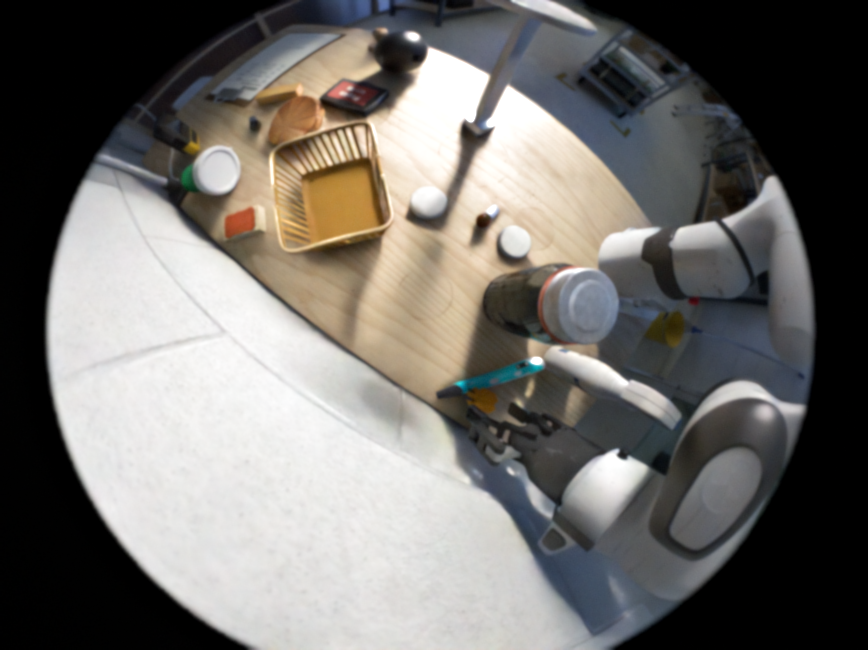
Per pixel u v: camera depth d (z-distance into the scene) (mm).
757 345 665
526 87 977
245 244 296
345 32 207
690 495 58
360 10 615
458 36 829
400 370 351
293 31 174
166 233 186
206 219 277
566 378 304
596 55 556
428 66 257
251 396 139
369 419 226
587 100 1004
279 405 154
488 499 219
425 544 119
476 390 329
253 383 151
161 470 51
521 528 193
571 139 304
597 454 164
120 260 93
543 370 373
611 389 234
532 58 903
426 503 161
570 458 167
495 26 786
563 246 339
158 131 118
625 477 122
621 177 1139
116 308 75
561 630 55
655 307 326
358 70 248
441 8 535
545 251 338
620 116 991
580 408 396
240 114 239
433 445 264
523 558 144
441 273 331
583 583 123
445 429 332
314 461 132
